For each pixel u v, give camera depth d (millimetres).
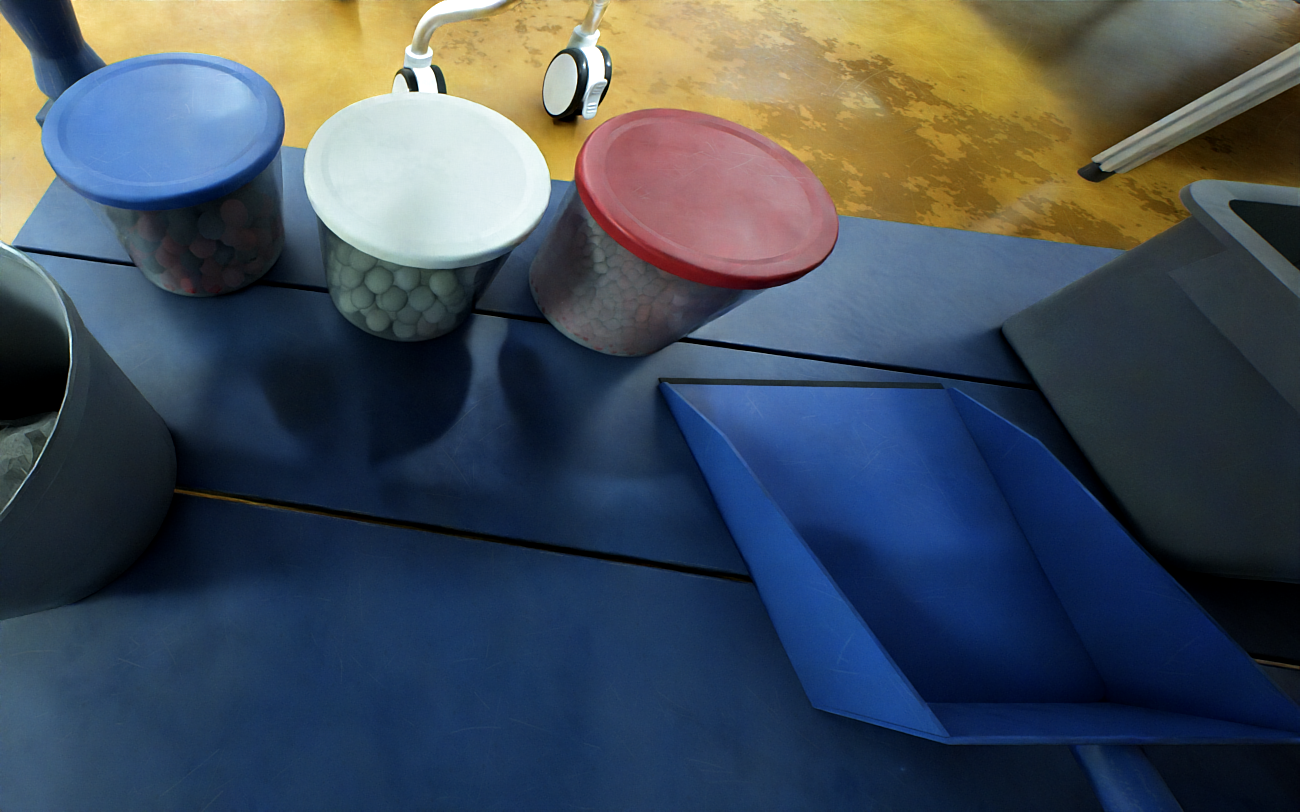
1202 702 221
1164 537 277
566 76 730
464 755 228
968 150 792
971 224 705
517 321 353
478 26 937
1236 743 191
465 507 285
